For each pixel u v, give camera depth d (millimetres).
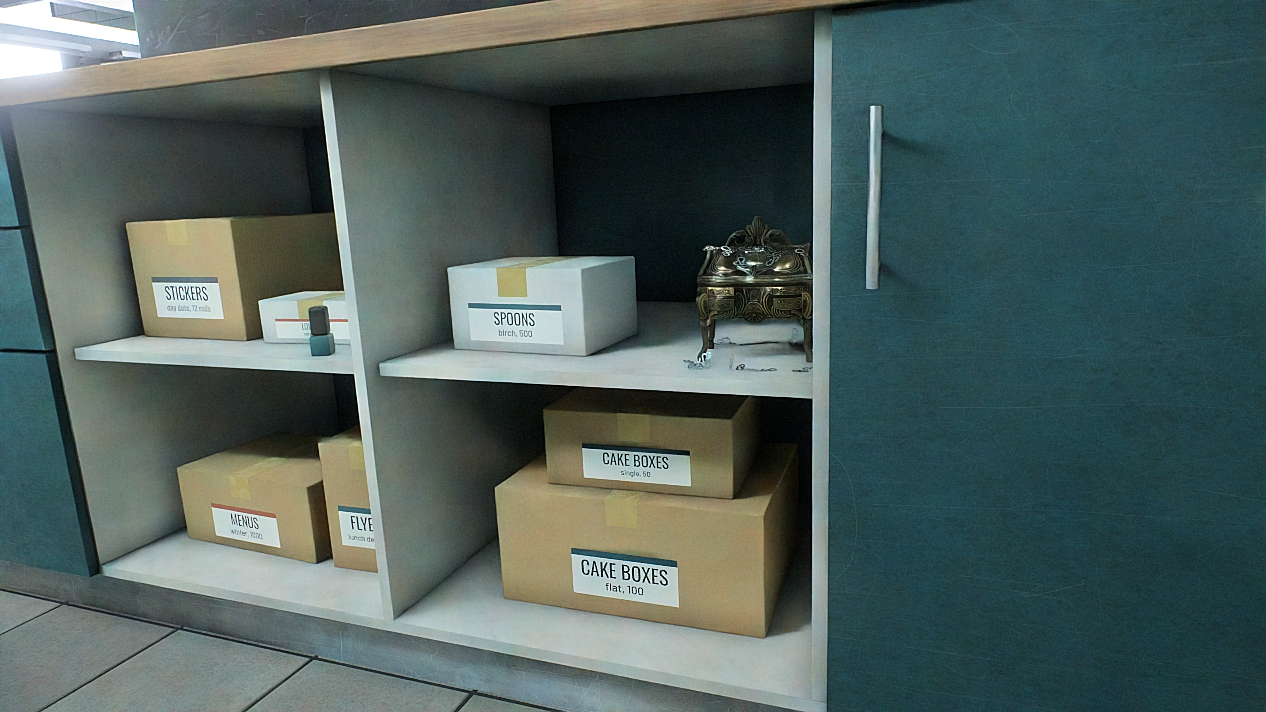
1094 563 781
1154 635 775
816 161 814
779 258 979
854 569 871
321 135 1769
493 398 1401
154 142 1454
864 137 775
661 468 1111
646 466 1118
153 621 1429
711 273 991
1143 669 785
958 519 819
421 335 1201
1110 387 743
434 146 1215
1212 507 734
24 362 1315
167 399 1497
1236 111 666
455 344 1164
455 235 1275
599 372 982
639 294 1574
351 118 1044
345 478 1292
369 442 1108
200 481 1435
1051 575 798
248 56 1007
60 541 1383
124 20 6628
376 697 1179
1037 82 713
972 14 720
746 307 977
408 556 1190
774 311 970
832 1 750
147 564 1384
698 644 1069
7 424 1367
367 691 1195
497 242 1395
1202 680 768
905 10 739
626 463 1127
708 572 1080
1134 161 699
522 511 1165
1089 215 720
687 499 1097
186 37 1168
